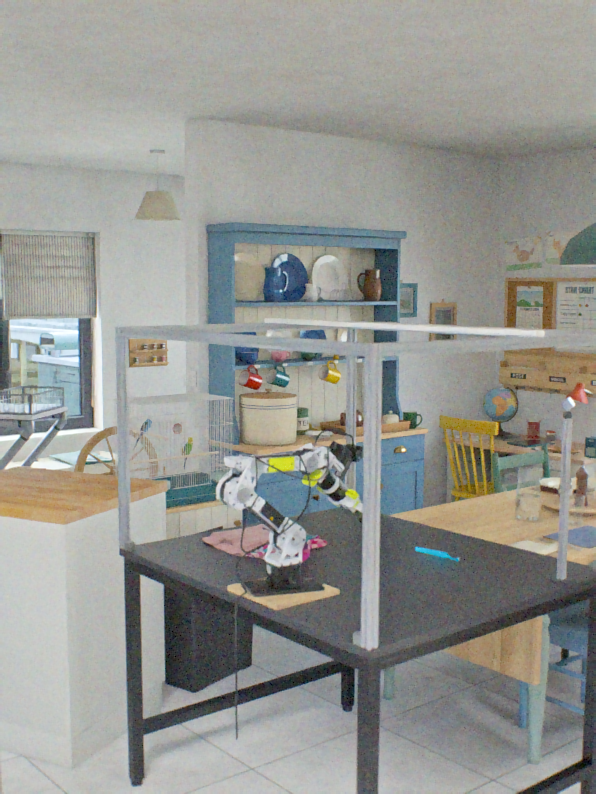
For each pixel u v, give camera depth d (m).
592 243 4.052
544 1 2.929
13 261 7.002
